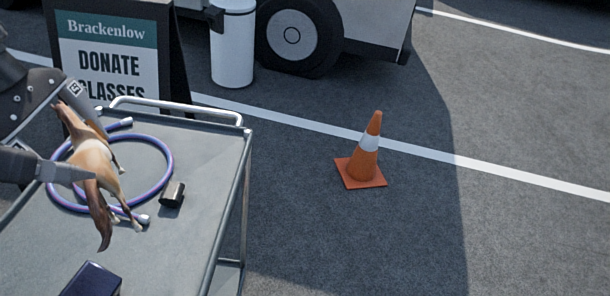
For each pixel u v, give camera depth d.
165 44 1.719
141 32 1.694
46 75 0.469
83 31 1.692
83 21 1.672
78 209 0.863
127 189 0.940
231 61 2.665
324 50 2.871
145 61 1.755
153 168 1.003
